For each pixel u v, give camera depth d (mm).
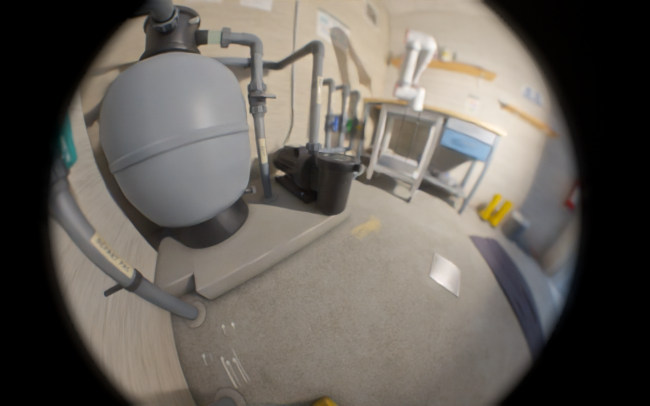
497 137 406
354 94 942
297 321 339
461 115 576
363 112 1350
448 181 974
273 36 419
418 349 231
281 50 512
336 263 529
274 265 503
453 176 1155
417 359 205
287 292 418
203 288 299
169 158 180
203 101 185
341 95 1019
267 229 534
